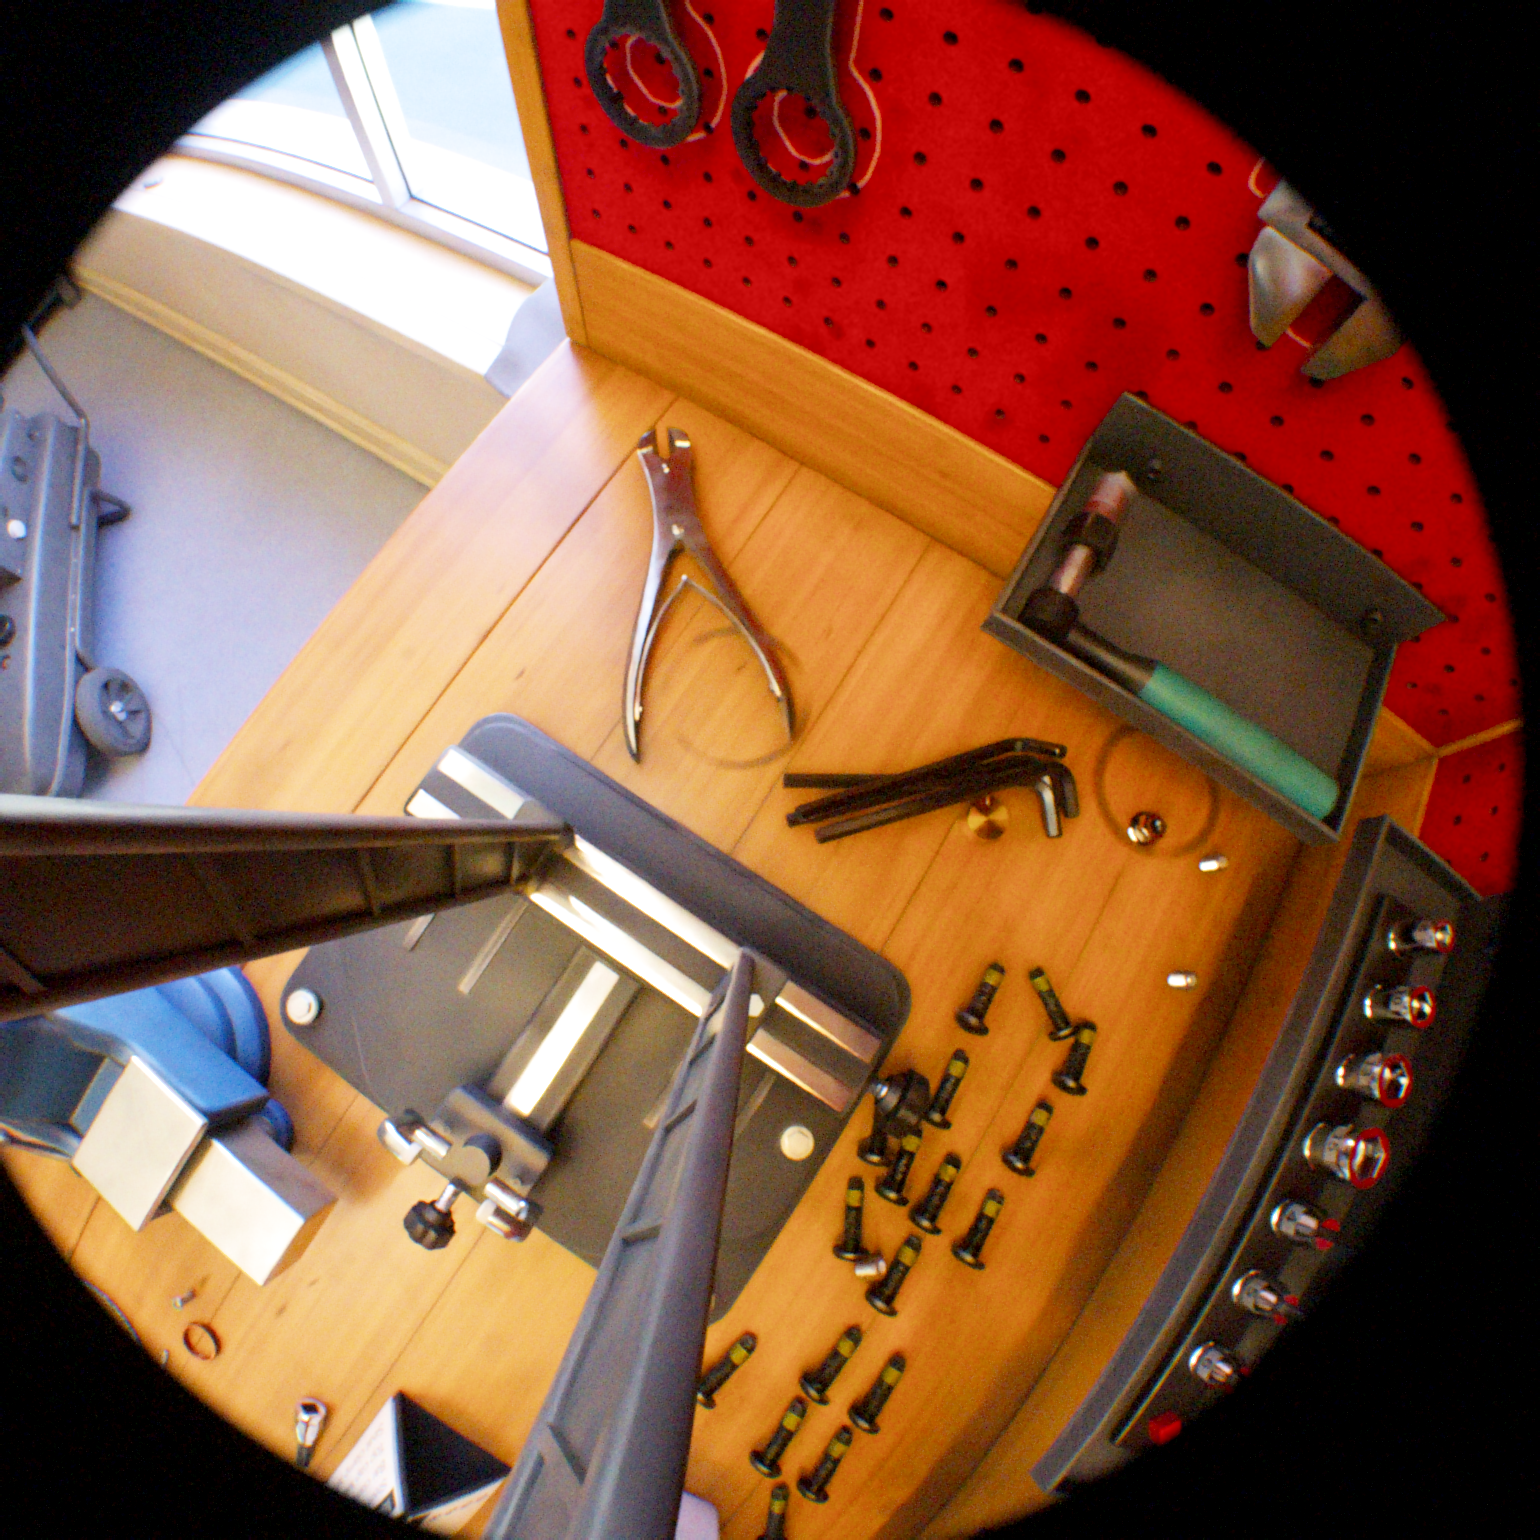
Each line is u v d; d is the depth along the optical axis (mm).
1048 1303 347
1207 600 314
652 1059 365
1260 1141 232
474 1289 349
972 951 393
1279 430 259
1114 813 412
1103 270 251
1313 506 276
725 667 432
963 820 402
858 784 395
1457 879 255
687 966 342
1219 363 253
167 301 1424
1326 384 230
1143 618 311
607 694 427
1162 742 298
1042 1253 354
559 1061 349
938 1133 370
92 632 1371
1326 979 247
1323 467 258
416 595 442
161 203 952
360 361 1143
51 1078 275
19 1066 260
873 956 384
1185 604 313
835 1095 328
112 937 110
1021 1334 343
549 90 312
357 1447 316
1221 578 317
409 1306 345
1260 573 318
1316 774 273
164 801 1286
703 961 343
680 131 283
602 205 366
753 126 266
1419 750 335
